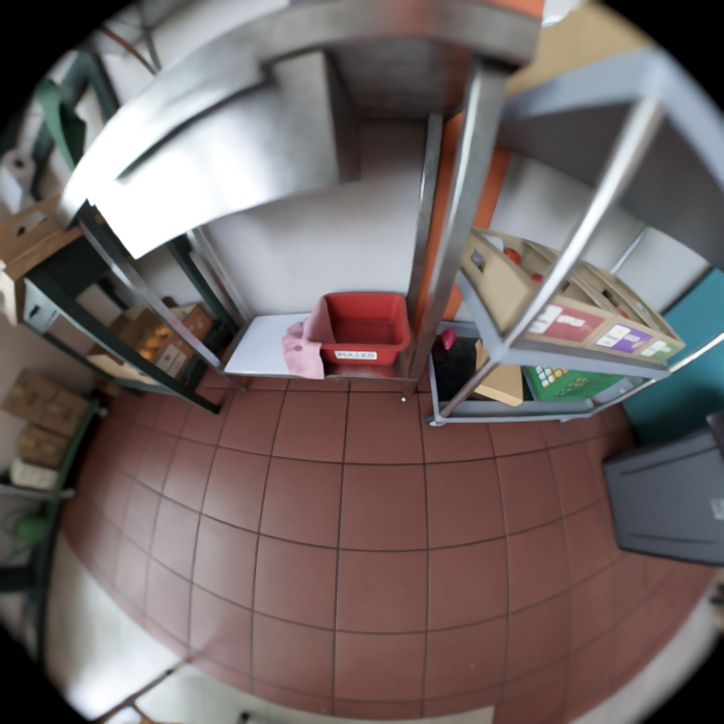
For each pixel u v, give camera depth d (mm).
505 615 276
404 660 233
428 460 620
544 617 230
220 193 145
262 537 474
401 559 441
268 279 667
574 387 447
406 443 660
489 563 395
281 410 753
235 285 682
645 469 277
